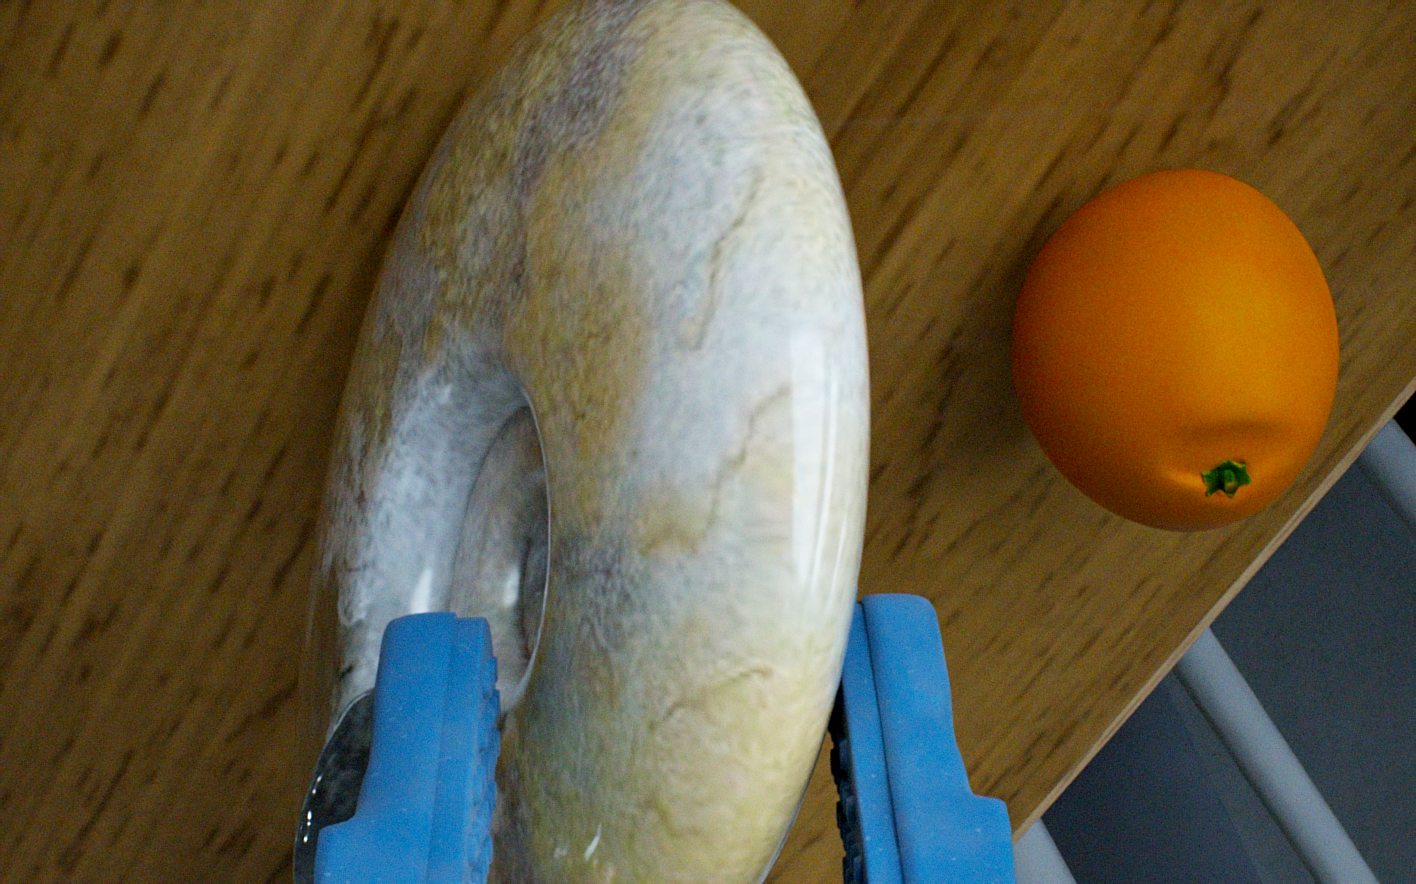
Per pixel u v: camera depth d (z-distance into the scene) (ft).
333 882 0.691
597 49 0.849
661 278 0.767
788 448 0.727
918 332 1.203
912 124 1.112
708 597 0.734
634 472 0.763
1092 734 1.474
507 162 0.881
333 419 1.139
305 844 1.001
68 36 0.964
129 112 0.996
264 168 1.033
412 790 0.724
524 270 0.848
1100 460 1.099
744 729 0.733
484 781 0.754
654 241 0.775
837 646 0.740
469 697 0.768
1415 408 3.174
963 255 1.176
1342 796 2.648
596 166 0.815
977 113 1.118
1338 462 1.361
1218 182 1.098
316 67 1.005
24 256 1.030
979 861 0.691
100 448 1.113
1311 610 2.780
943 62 1.092
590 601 0.781
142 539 1.158
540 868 0.818
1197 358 1.056
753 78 0.787
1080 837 2.797
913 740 0.739
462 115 0.959
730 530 0.731
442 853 0.702
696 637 0.737
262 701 1.257
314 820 0.990
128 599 1.182
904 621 0.794
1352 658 2.715
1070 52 1.108
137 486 1.135
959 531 1.313
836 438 0.731
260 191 1.040
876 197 1.136
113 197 1.022
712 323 0.747
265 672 1.243
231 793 1.300
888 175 1.129
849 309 0.747
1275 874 2.664
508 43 1.023
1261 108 1.163
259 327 1.090
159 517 1.151
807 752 0.743
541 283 0.834
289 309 1.088
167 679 1.227
